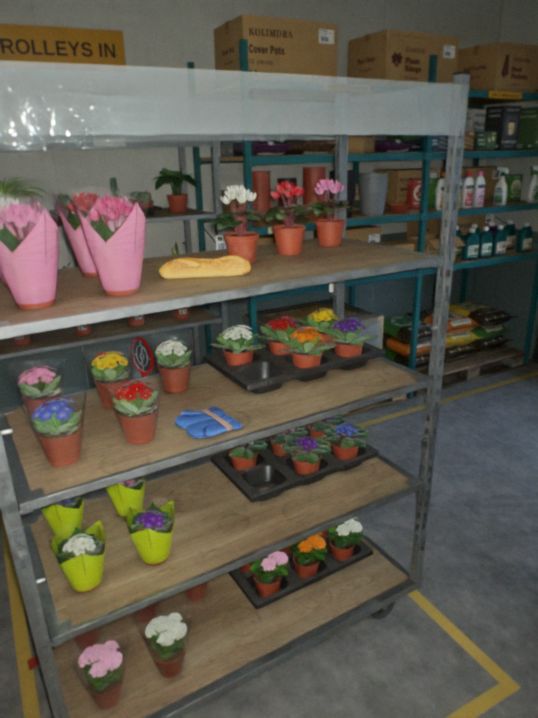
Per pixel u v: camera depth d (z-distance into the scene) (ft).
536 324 15.398
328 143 10.319
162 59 10.916
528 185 14.779
